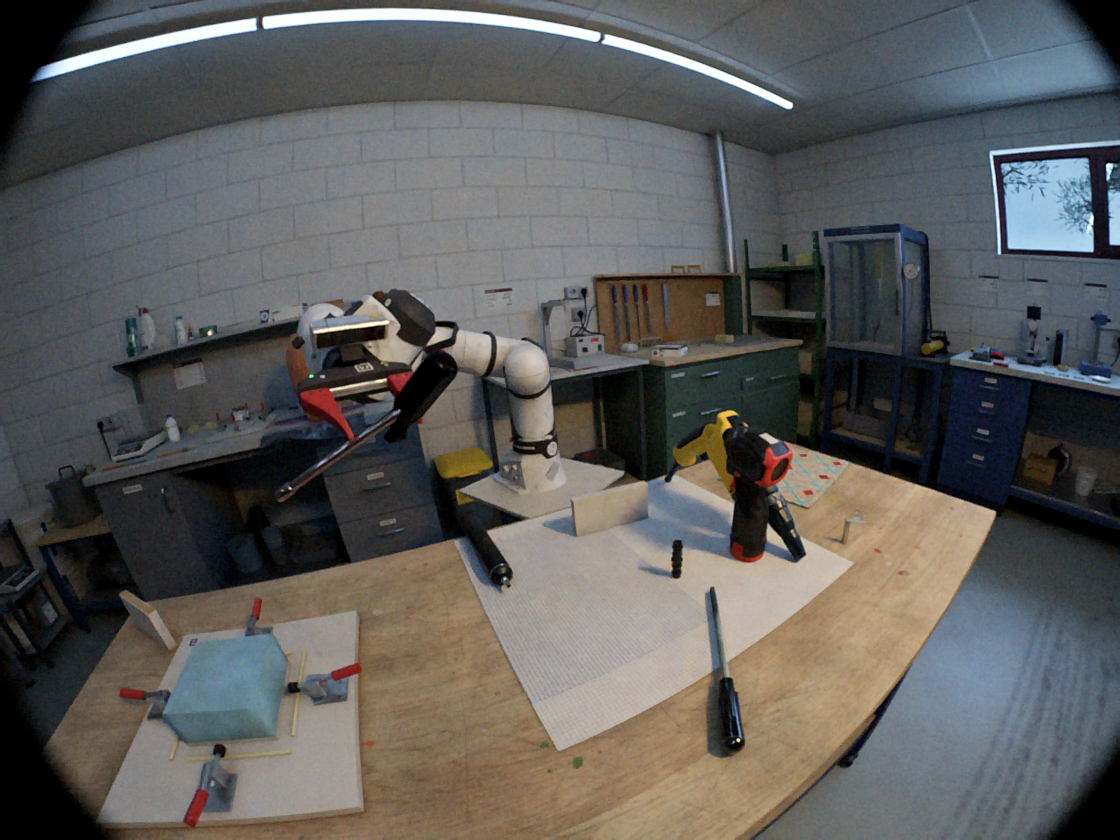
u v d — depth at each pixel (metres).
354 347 0.422
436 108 1.950
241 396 1.780
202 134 1.351
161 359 1.503
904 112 1.839
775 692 0.335
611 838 0.214
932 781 0.589
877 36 1.149
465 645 0.449
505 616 0.501
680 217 2.862
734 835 0.200
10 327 0.934
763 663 0.376
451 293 2.264
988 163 1.581
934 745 0.687
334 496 1.552
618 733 0.320
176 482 1.218
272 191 1.655
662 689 0.366
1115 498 1.022
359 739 0.297
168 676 0.296
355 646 0.418
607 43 1.490
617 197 2.602
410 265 2.122
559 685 0.385
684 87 2.027
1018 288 1.661
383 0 0.984
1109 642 0.631
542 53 1.608
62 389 1.193
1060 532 1.281
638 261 2.775
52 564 0.942
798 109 2.164
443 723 0.333
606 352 2.661
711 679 0.370
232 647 0.319
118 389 1.403
